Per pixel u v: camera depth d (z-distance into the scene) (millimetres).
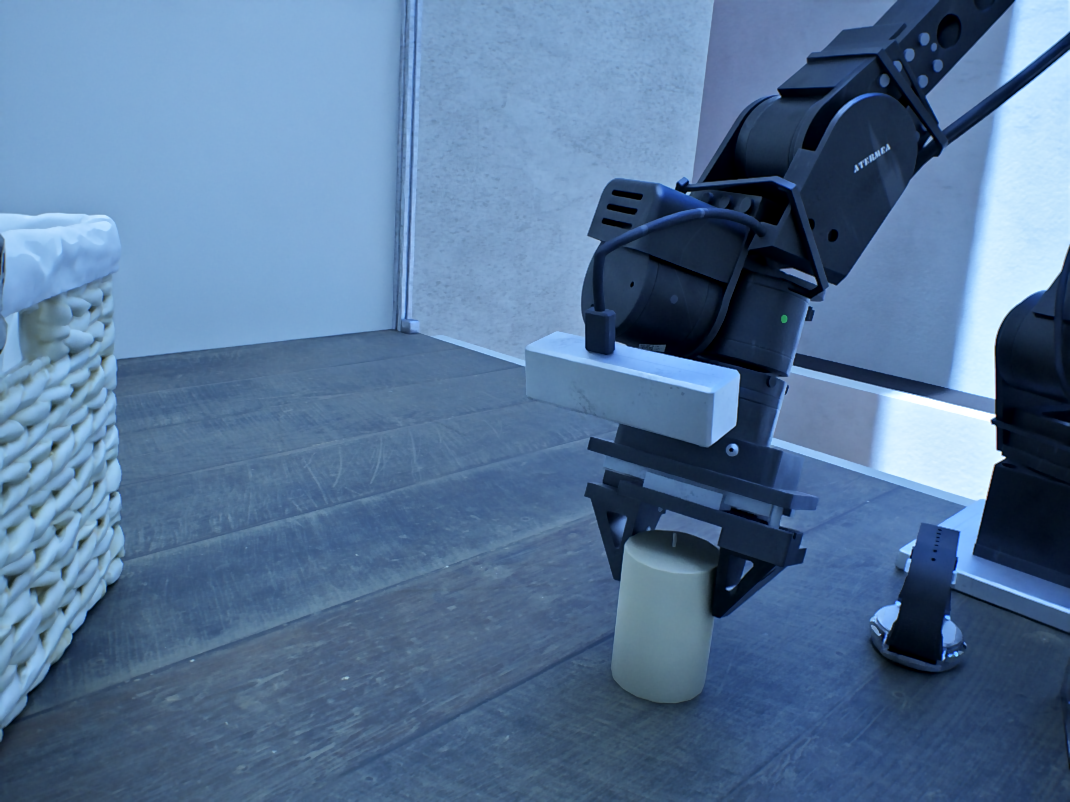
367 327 1223
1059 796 402
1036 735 445
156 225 986
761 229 398
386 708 427
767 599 561
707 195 439
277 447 760
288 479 693
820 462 828
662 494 430
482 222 1612
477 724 420
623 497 466
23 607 395
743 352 428
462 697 440
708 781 394
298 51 1053
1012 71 2678
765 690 465
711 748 416
